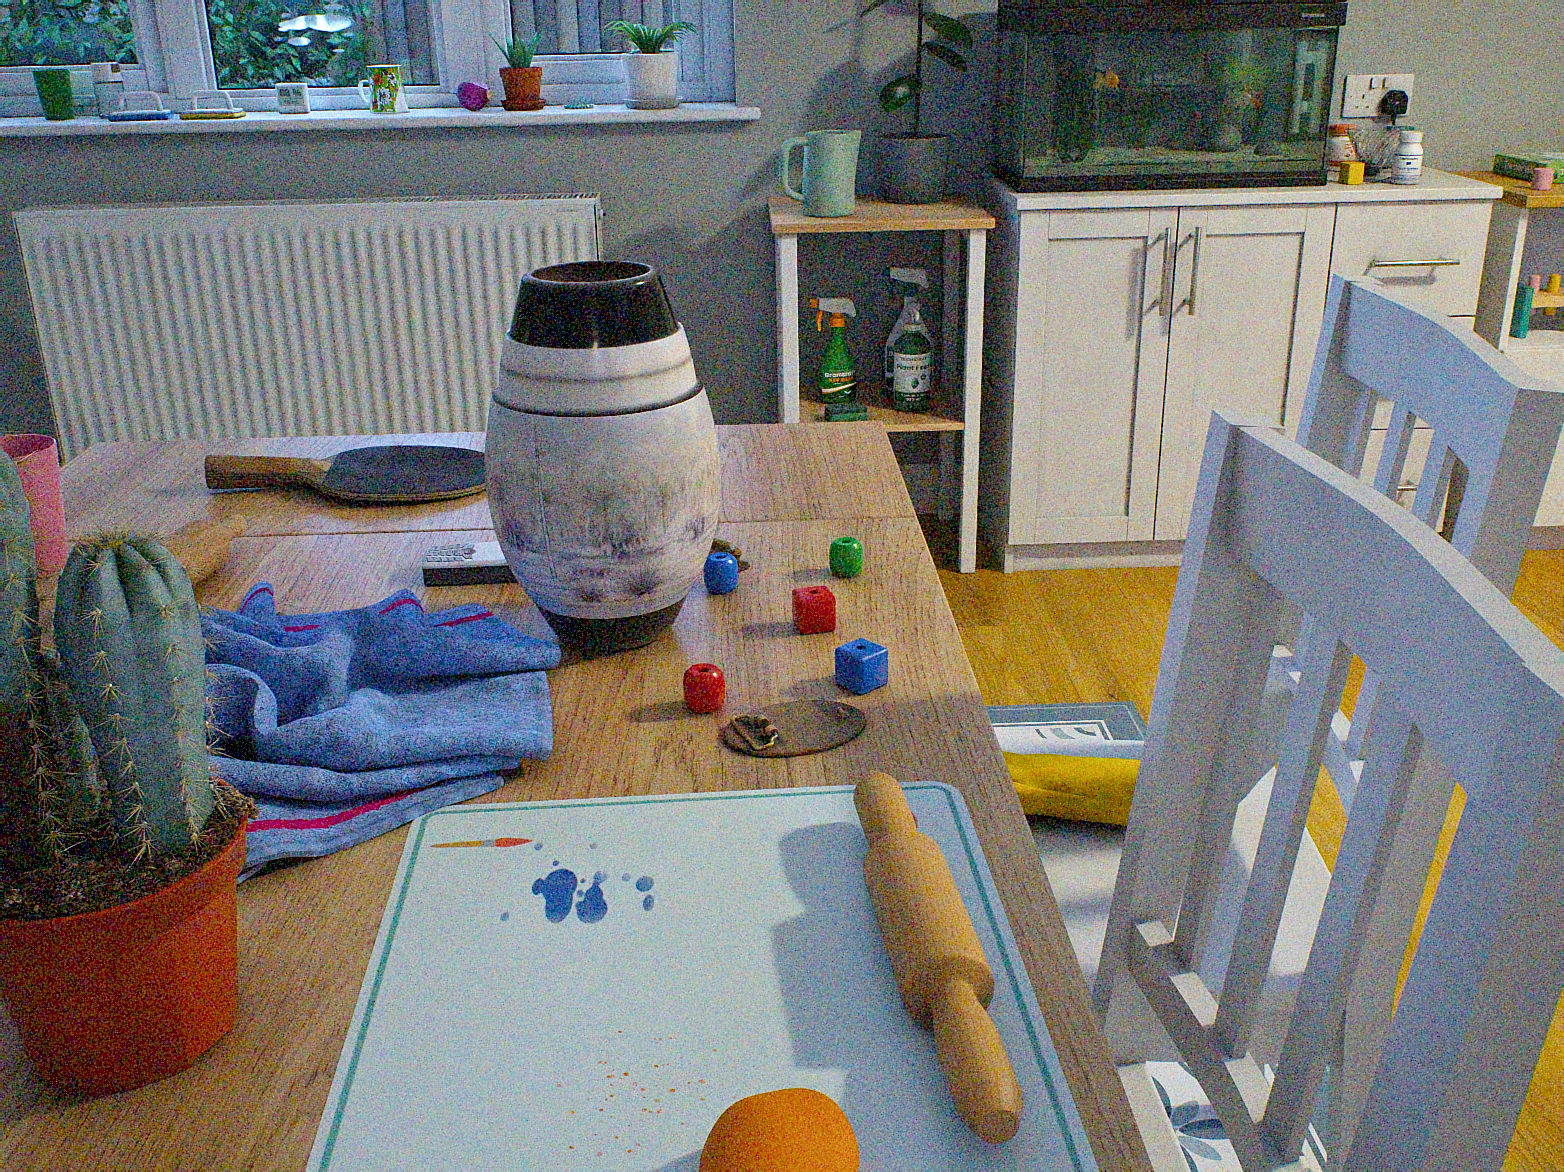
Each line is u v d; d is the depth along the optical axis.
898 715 0.919
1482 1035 0.596
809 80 3.173
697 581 1.131
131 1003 0.598
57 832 0.596
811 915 0.720
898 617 1.060
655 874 0.755
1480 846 0.593
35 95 3.305
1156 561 3.181
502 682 0.953
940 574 3.168
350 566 1.174
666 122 3.194
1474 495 0.997
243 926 0.724
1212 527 0.909
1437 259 2.892
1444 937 0.615
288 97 3.234
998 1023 0.643
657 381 0.936
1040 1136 0.580
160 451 1.480
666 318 0.949
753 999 0.661
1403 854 1.079
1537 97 3.240
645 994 0.666
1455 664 0.648
